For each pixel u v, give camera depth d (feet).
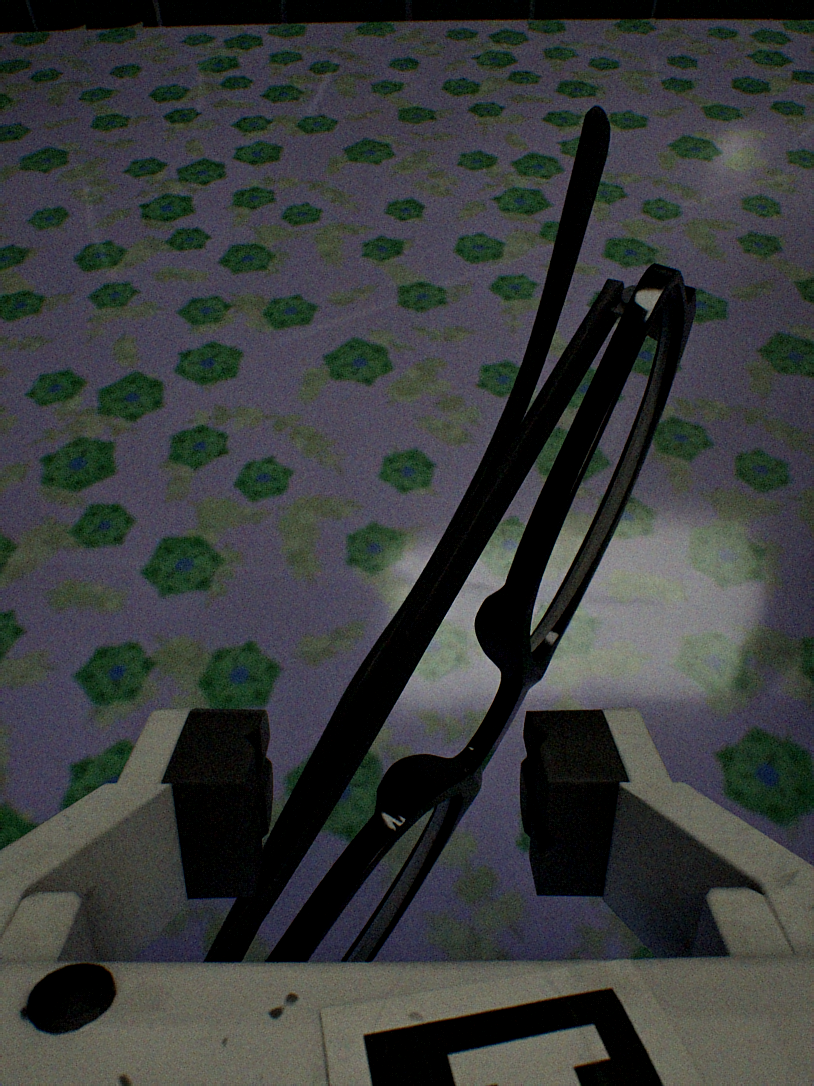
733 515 0.767
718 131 1.253
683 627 0.690
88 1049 0.173
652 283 0.336
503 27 1.523
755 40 1.483
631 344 0.323
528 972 0.197
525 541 0.315
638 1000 0.187
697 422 0.846
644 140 1.235
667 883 0.290
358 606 0.706
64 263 1.040
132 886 0.290
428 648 0.680
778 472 0.801
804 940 0.233
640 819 0.297
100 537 0.757
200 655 0.677
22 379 0.898
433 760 0.348
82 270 1.030
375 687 0.359
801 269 1.019
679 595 0.711
